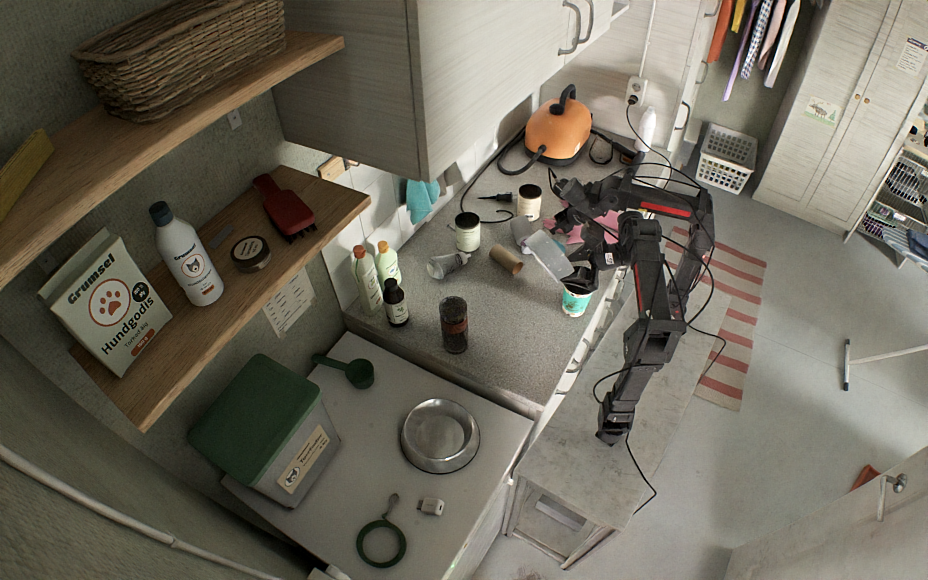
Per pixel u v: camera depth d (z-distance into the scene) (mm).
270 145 858
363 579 896
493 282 1389
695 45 1527
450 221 1560
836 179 2651
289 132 860
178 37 417
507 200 1607
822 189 2747
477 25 697
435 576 908
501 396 1198
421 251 1468
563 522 1610
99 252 495
